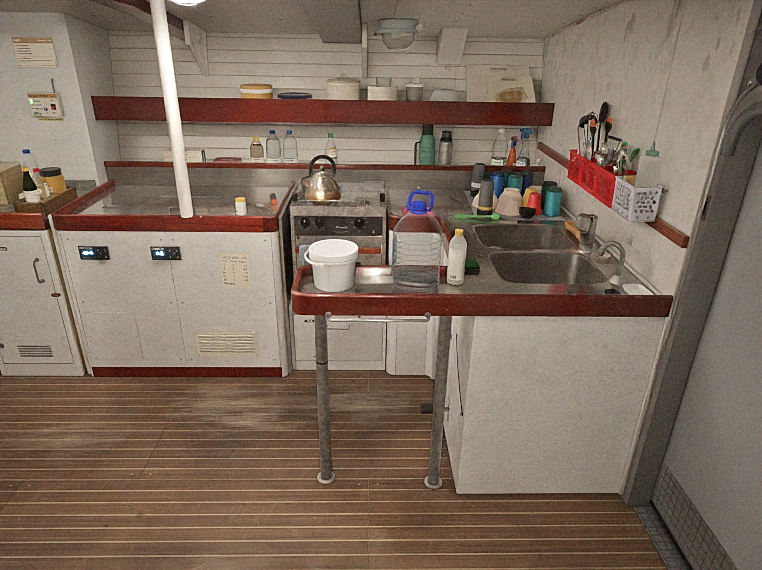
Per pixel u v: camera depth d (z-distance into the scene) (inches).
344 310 76.89
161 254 109.91
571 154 103.05
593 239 95.66
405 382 122.41
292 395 117.35
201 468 97.40
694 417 78.98
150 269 111.61
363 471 97.39
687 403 80.73
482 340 80.15
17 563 79.58
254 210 115.92
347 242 82.69
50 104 118.99
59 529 85.09
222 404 114.14
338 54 134.17
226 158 135.95
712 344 74.97
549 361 81.96
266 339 119.21
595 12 104.45
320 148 139.41
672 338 77.81
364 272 85.59
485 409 85.52
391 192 130.78
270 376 123.15
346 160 140.28
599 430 87.79
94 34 125.44
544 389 84.13
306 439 104.78
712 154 68.79
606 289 80.92
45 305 115.02
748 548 67.67
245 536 84.48
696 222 71.93
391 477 96.19
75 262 110.61
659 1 81.54
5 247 109.33
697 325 76.64
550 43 130.36
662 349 80.04
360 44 133.75
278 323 117.61
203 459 99.45
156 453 100.66
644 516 89.28
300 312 77.00
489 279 85.28
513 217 114.14
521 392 84.28
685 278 74.72
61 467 97.06
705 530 76.14
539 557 81.94
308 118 127.09
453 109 126.92
